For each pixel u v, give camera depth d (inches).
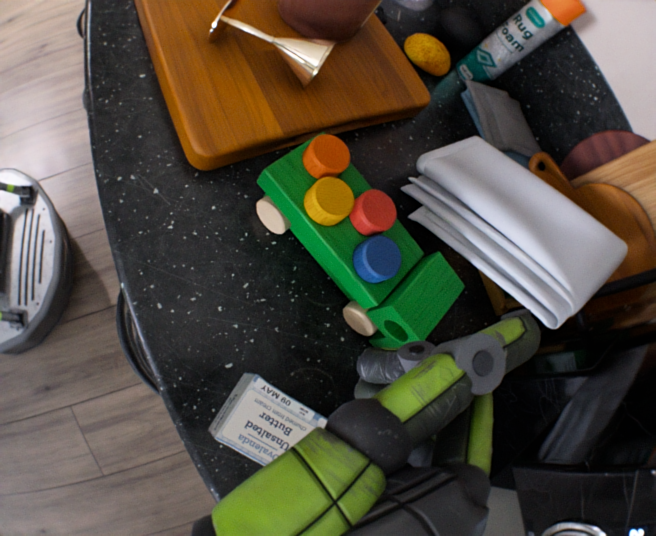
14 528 24.64
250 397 11.18
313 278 14.74
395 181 17.50
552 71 19.26
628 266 16.43
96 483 34.88
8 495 26.96
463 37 20.43
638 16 12.38
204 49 13.66
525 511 6.60
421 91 17.91
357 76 16.42
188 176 13.71
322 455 3.09
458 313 17.15
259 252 14.14
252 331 13.33
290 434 11.34
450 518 2.75
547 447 6.70
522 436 11.76
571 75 18.22
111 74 13.21
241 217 14.19
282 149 15.58
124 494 36.06
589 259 11.88
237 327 13.15
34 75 42.54
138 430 39.67
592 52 16.67
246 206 14.37
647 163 14.54
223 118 13.28
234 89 13.75
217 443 11.77
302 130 14.59
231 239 13.83
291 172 12.46
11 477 28.59
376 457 3.17
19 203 31.09
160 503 37.69
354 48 16.90
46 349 37.10
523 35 17.17
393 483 3.12
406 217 17.23
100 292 42.09
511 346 4.03
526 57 20.43
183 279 12.79
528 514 6.52
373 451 3.18
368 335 14.26
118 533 33.47
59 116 43.80
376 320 13.16
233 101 13.61
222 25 12.75
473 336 3.91
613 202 16.50
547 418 10.65
